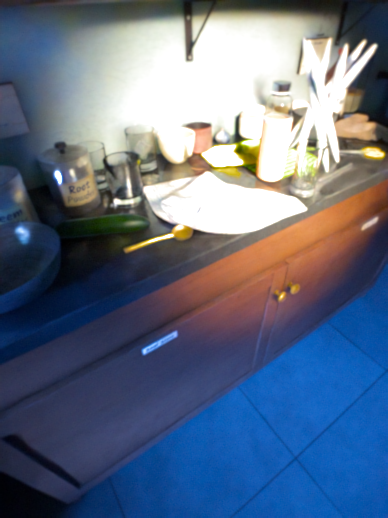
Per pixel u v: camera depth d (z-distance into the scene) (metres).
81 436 0.716
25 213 0.577
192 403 1.014
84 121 0.763
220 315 0.772
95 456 0.822
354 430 1.113
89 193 0.655
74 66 0.683
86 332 0.543
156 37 0.747
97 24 0.662
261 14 0.870
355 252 1.104
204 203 0.639
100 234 0.600
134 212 0.675
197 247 0.575
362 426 1.123
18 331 0.433
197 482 0.999
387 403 1.185
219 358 0.926
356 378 1.270
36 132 0.714
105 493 0.977
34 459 0.650
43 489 0.743
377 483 0.982
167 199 0.645
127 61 0.741
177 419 1.020
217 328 0.804
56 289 0.497
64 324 0.460
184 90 0.870
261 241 0.710
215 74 0.897
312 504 0.945
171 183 0.776
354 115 1.071
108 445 0.829
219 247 0.578
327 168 0.807
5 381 0.495
